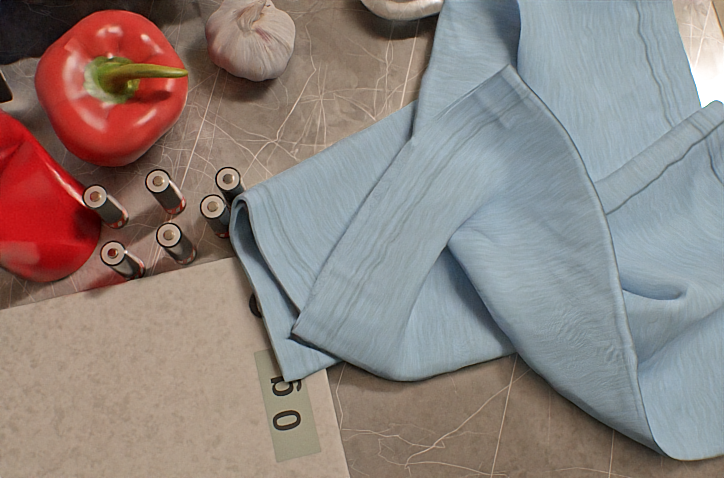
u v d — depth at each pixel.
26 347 0.555
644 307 0.523
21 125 0.488
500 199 0.579
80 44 0.536
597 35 0.601
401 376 0.555
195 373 0.552
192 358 0.554
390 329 0.541
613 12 0.602
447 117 0.570
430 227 0.547
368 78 0.605
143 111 0.538
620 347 0.529
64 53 0.533
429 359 0.556
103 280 0.581
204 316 0.558
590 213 0.543
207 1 0.616
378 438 0.562
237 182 0.542
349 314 0.540
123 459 0.543
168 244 0.535
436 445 0.561
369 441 0.562
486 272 0.549
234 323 0.558
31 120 0.601
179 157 0.596
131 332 0.557
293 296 0.544
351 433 0.563
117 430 0.546
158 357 0.554
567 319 0.536
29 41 0.611
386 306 0.541
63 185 0.539
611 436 0.562
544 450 0.561
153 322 0.558
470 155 0.572
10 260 0.527
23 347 0.555
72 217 0.553
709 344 0.567
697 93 0.600
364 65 0.607
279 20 0.574
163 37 0.553
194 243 0.585
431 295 0.570
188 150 0.596
